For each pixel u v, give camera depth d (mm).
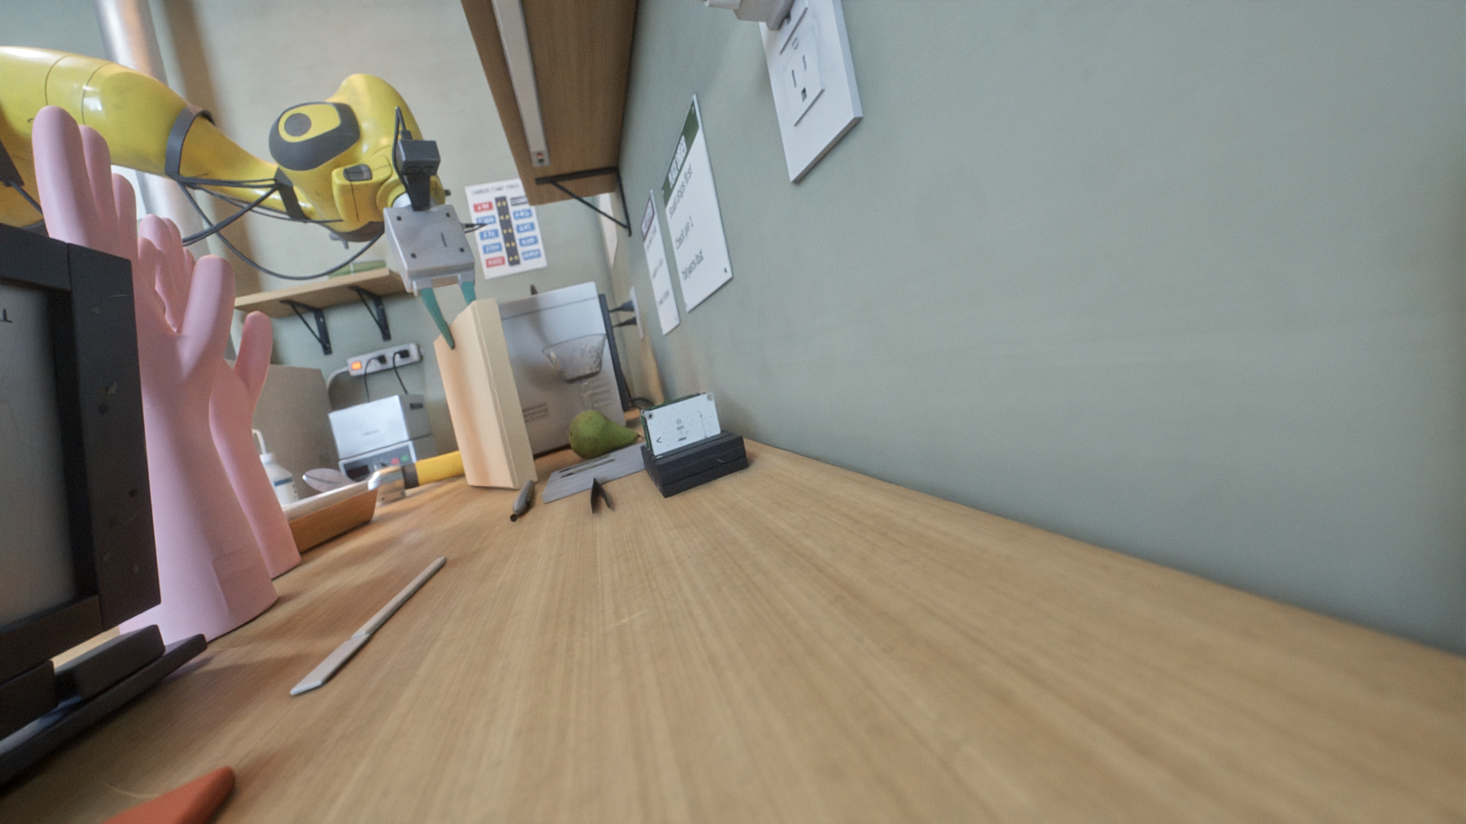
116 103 472
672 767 95
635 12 537
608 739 108
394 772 115
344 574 336
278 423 1016
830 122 222
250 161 590
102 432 200
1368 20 75
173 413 272
